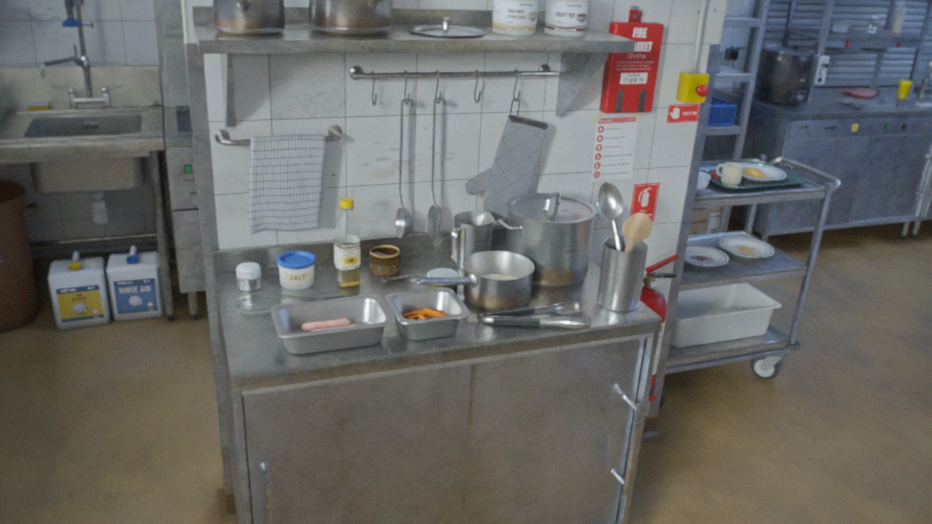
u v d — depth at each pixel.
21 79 3.675
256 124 2.081
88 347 3.444
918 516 2.696
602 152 2.487
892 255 5.001
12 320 3.519
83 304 3.560
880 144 4.854
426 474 1.979
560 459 2.155
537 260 2.130
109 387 3.167
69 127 3.684
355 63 2.110
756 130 4.749
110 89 3.829
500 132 2.339
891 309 4.248
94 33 3.753
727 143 5.014
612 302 2.059
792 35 5.130
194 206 3.480
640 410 2.082
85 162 3.409
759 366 3.483
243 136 2.081
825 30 4.702
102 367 3.301
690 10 2.402
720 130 4.602
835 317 4.121
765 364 3.456
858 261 4.874
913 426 3.210
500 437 2.048
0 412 2.968
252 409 1.733
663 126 2.532
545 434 2.099
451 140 2.294
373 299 1.915
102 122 3.727
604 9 2.301
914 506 2.744
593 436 2.165
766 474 2.875
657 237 2.700
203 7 1.921
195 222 3.510
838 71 5.381
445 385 1.891
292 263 2.082
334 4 1.789
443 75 2.153
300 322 1.877
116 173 3.473
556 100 2.362
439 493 2.019
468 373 1.901
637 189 2.590
